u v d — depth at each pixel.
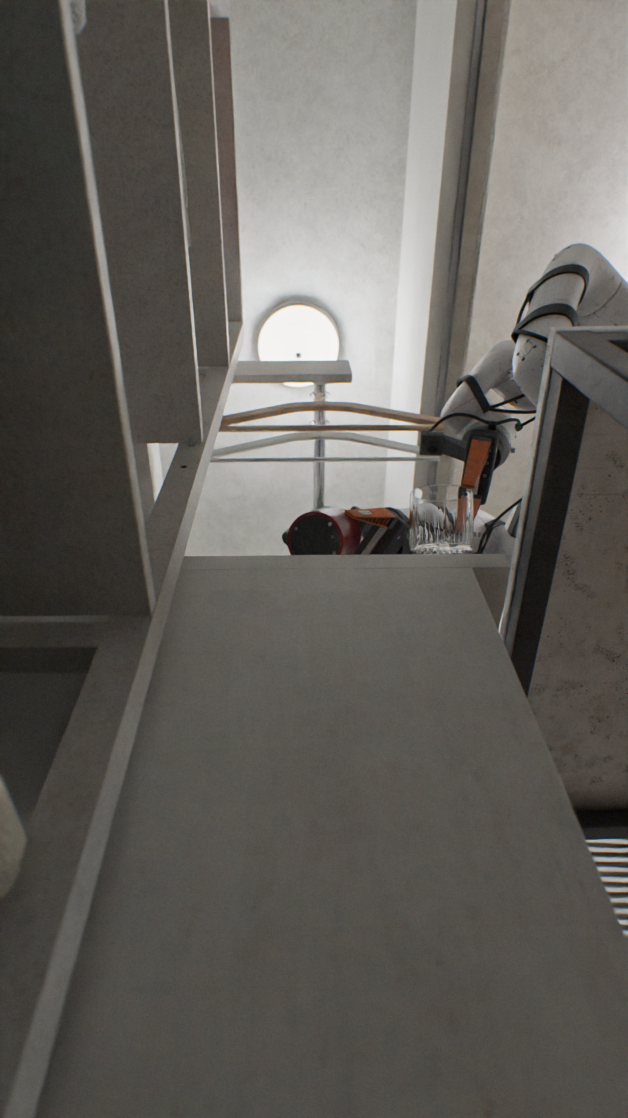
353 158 1.925
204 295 1.037
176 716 0.490
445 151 1.453
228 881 0.378
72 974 0.335
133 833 0.405
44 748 0.464
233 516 2.574
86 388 0.411
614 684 0.780
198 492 0.743
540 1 1.725
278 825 0.410
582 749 0.841
